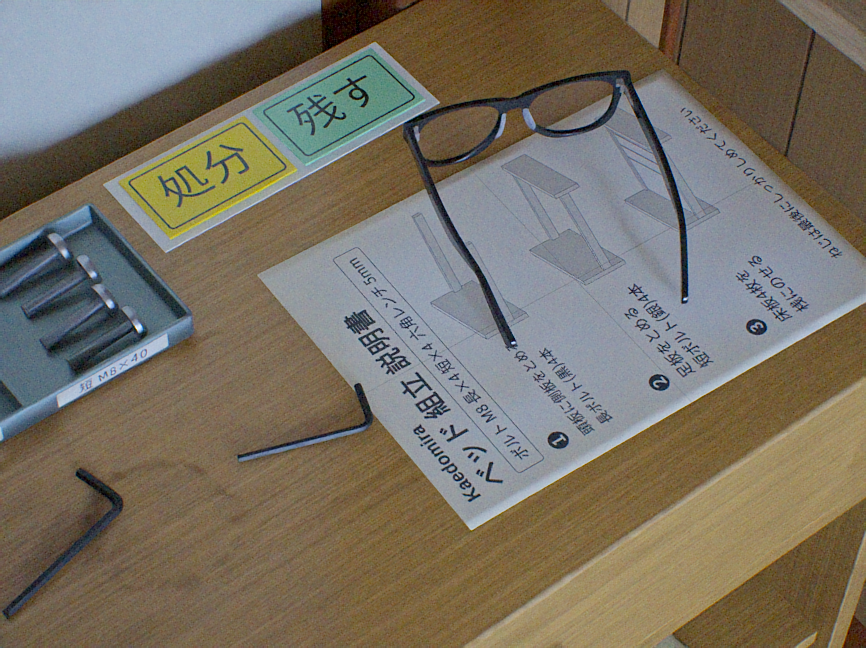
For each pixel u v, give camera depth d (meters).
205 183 1.283
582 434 1.182
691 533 1.215
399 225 1.271
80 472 1.153
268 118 1.317
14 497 1.149
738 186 1.296
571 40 1.370
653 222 1.278
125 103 1.339
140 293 1.232
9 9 1.225
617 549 1.141
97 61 1.299
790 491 1.272
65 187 1.284
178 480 1.158
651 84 1.347
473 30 1.373
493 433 1.181
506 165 1.303
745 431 1.187
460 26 1.375
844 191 1.549
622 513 1.152
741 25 1.551
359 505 1.151
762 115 1.584
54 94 1.294
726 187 1.296
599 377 1.206
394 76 1.342
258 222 1.271
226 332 1.220
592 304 1.238
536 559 1.133
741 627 1.527
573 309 1.235
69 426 1.178
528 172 1.300
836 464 1.292
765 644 1.519
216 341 1.216
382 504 1.151
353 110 1.323
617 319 1.232
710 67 1.608
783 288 1.249
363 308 1.232
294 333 1.221
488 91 1.341
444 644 1.100
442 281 1.246
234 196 1.278
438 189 1.289
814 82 1.515
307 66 1.350
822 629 1.521
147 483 1.156
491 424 1.185
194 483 1.157
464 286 1.243
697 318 1.234
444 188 1.290
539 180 1.296
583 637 1.213
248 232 1.266
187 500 1.150
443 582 1.123
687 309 1.238
